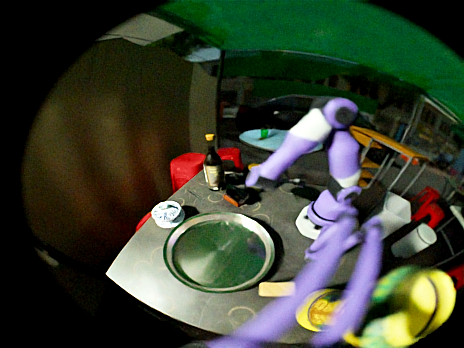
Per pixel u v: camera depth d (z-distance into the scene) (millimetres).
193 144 1491
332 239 125
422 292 70
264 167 263
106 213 566
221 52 1039
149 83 579
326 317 122
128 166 734
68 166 274
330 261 96
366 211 1522
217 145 2078
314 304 183
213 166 488
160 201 1166
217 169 505
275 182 277
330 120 187
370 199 1741
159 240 342
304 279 82
